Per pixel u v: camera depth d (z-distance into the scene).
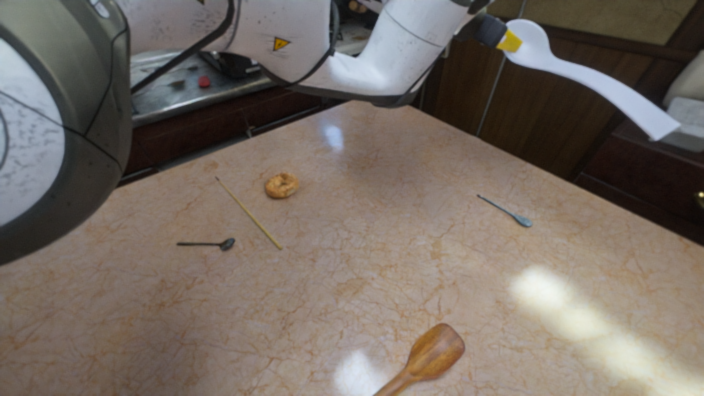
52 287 0.524
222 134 1.073
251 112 1.098
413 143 0.849
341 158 0.801
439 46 0.328
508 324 0.458
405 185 0.711
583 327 0.452
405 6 0.297
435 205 0.658
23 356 0.438
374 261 0.551
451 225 0.613
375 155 0.808
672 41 0.852
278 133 0.908
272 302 0.494
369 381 0.405
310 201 0.677
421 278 0.522
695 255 0.545
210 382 0.408
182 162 1.079
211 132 1.042
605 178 0.786
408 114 0.982
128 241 0.600
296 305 0.489
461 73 1.467
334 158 0.802
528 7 1.103
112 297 0.507
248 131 1.156
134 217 0.650
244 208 0.656
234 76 1.027
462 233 0.596
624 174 0.747
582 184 0.842
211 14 0.149
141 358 0.433
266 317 0.475
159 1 0.131
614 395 0.386
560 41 1.074
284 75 0.242
